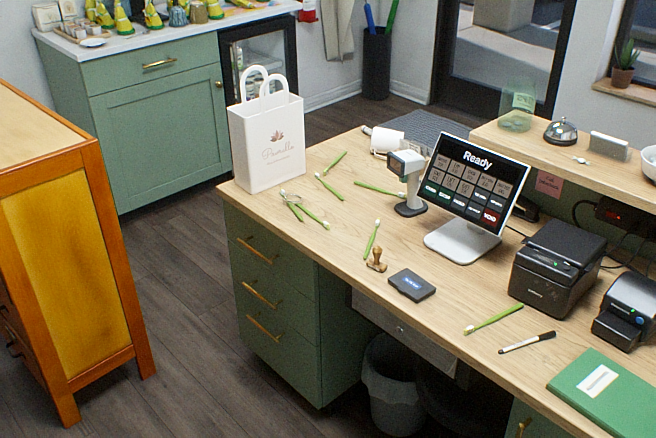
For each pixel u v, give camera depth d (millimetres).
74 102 2726
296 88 3365
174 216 3070
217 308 2484
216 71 2956
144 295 2556
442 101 4250
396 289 1415
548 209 1669
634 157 1452
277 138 1748
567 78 3411
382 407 1897
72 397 1958
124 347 2044
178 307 2491
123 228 2982
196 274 2673
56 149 1634
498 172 1412
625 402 1115
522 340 1273
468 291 1407
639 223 1443
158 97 2805
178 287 2599
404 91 4372
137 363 2126
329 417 2024
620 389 1141
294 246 1608
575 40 3291
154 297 2545
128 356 2065
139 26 2783
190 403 2078
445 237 1569
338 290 1732
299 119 1773
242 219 1810
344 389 1997
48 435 1974
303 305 1732
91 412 2050
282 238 1640
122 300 1951
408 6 4059
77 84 2600
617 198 1341
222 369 2206
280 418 2022
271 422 2009
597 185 1365
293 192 1791
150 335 2356
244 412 2044
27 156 1601
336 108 4215
